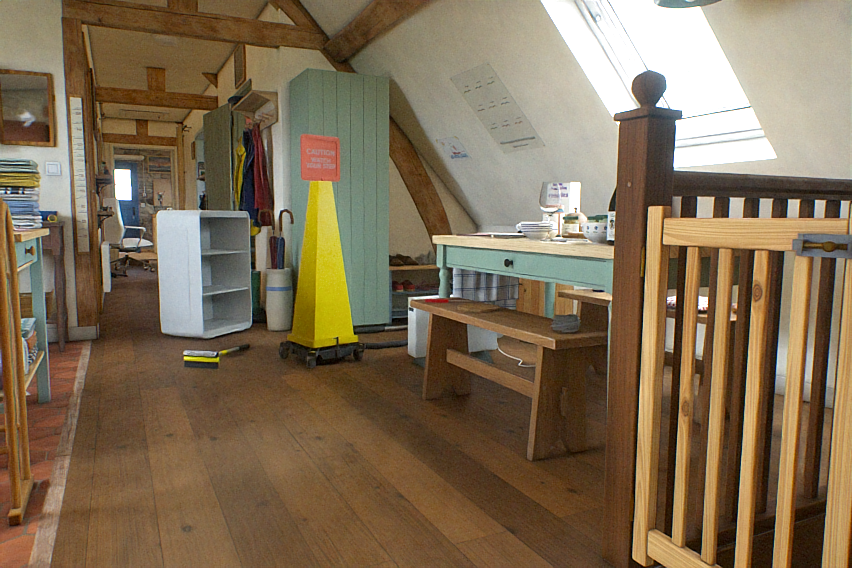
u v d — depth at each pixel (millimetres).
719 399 1235
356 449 2261
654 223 1355
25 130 3947
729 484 1664
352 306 4508
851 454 1007
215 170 6933
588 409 2752
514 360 3692
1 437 2363
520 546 1599
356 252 4479
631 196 1404
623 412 1455
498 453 2230
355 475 2033
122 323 4886
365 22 4036
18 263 2205
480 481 1992
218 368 3455
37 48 3948
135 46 6161
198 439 2353
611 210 2025
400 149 5084
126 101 6935
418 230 5235
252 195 5153
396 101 4750
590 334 2097
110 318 5121
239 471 2059
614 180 3579
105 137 10579
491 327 2334
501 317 2446
